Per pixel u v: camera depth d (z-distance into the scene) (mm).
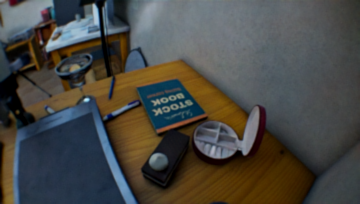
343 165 221
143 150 357
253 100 465
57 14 1211
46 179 201
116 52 2084
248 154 295
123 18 1350
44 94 1452
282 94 375
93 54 1895
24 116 281
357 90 208
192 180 316
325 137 295
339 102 250
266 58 383
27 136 253
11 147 261
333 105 264
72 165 239
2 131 282
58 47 934
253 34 389
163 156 290
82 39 1036
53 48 909
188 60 684
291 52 319
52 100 430
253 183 318
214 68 566
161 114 432
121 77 569
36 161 219
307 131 337
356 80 205
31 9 1439
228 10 424
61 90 1547
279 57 350
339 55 224
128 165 322
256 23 368
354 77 208
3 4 995
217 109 494
